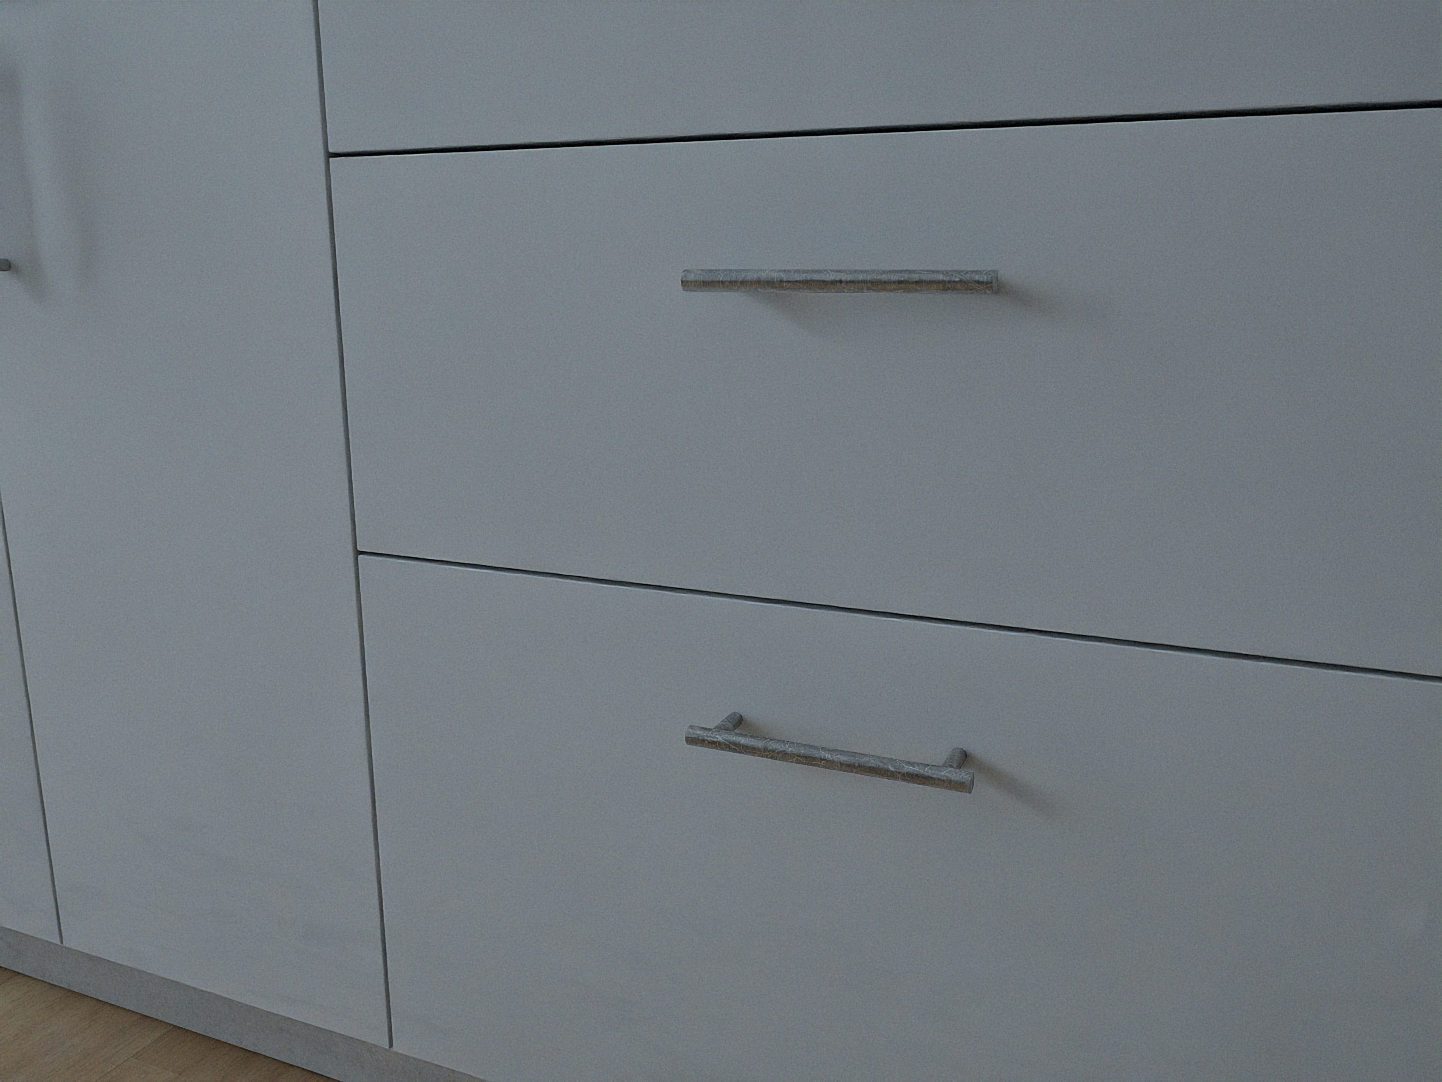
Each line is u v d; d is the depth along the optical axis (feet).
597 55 2.091
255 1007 3.177
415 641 2.528
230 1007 3.219
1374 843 1.842
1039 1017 2.128
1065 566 1.946
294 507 2.588
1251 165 1.721
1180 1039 2.032
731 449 2.143
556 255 2.205
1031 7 1.795
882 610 2.090
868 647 2.114
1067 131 1.810
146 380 2.687
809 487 2.097
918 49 1.873
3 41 2.651
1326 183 1.688
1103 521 1.907
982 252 1.897
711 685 2.259
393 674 2.572
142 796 2.985
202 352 2.603
